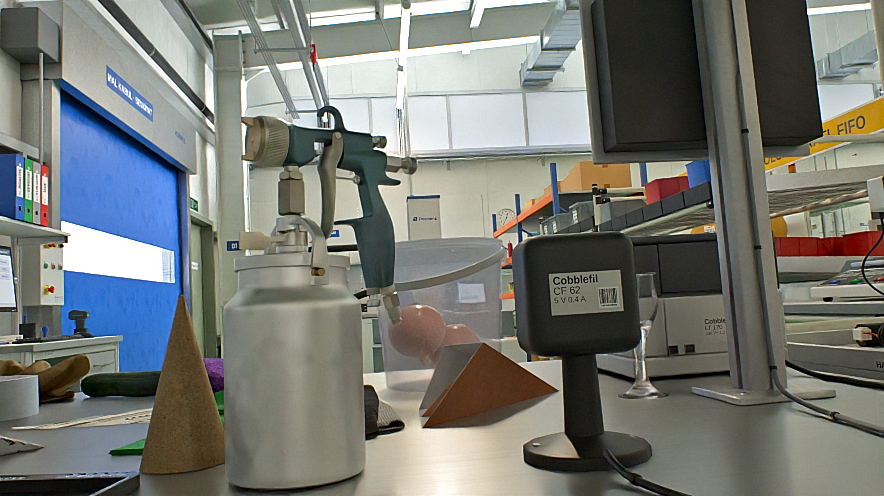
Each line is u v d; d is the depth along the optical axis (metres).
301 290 0.431
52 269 3.858
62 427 0.727
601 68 0.729
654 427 0.540
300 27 6.532
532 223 6.907
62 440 0.646
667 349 0.824
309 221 0.448
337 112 0.505
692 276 0.838
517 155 9.795
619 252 0.446
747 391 0.642
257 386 0.416
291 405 0.413
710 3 0.679
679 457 0.437
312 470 0.412
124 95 5.179
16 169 3.122
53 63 4.146
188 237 6.989
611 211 3.392
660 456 0.444
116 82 5.027
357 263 9.298
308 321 0.423
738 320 0.658
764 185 0.663
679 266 0.837
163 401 0.497
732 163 0.662
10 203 3.097
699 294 0.860
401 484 0.415
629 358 0.834
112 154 5.318
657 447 0.470
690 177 2.487
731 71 0.672
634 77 0.705
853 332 1.019
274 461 0.409
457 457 0.480
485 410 0.677
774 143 0.739
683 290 0.835
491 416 0.644
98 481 0.435
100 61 4.744
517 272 0.469
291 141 0.465
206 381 0.517
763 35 0.724
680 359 0.821
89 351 3.287
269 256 0.431
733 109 0.668
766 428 0.507
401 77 8.103
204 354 8.123
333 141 0.494
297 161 0.475
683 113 0.706
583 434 0.449
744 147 0.662
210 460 0.493
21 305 3.693
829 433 0.474
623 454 0.422
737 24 0.678
